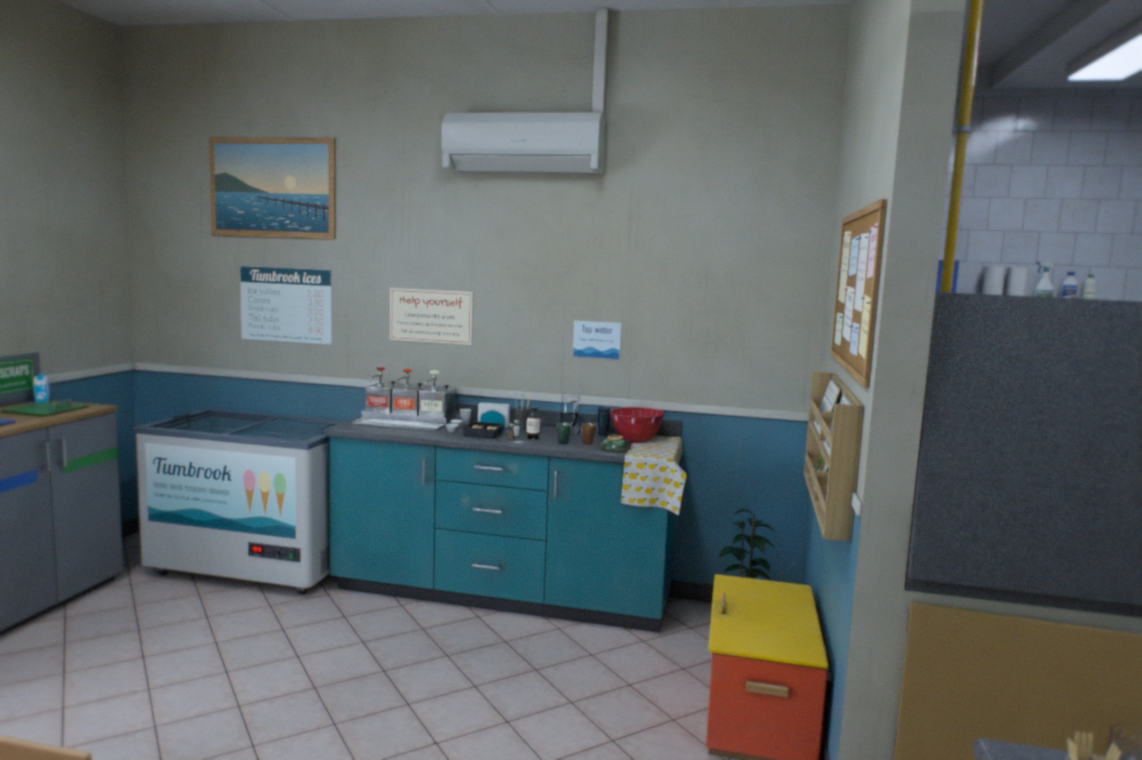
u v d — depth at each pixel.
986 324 2.442
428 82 4.362
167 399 5.003
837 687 2.794
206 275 4.825
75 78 4.448
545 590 4.041
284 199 4.628
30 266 4.250
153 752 2.907
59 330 4.460
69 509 3.994
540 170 4.193
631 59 4.110
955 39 2.315
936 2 2.313
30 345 4.283
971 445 2.456
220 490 4.233
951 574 2.472
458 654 3.712
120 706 3.189
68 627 3.828
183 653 3.624
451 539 4.118
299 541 4.169
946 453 2.471
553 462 3.940
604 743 3.069
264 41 4.541
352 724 3.128
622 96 4.145
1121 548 2.371
